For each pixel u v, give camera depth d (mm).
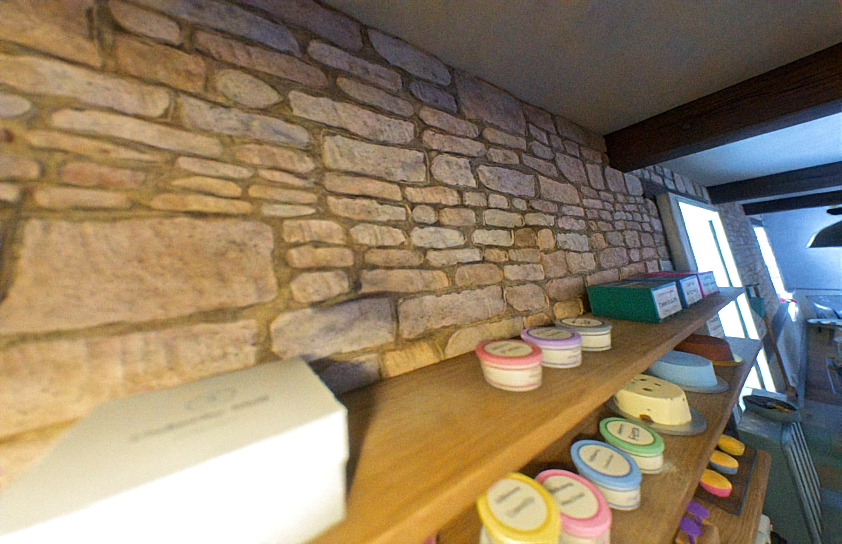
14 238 284
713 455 746
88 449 186
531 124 946
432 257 583
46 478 160
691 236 2343
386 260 515
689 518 595
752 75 914
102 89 347
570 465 522
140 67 371
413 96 659
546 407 335
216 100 417
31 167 301
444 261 596
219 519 162
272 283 405
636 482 425
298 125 481
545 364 460
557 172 983
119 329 311
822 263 4859
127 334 314
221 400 247
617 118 1148
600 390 373
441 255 596
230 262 379
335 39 563
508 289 704
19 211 290
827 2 650
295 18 518
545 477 442
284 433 190
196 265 356
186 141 377
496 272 684
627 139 1228
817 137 1512
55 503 141
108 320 309
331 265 462
